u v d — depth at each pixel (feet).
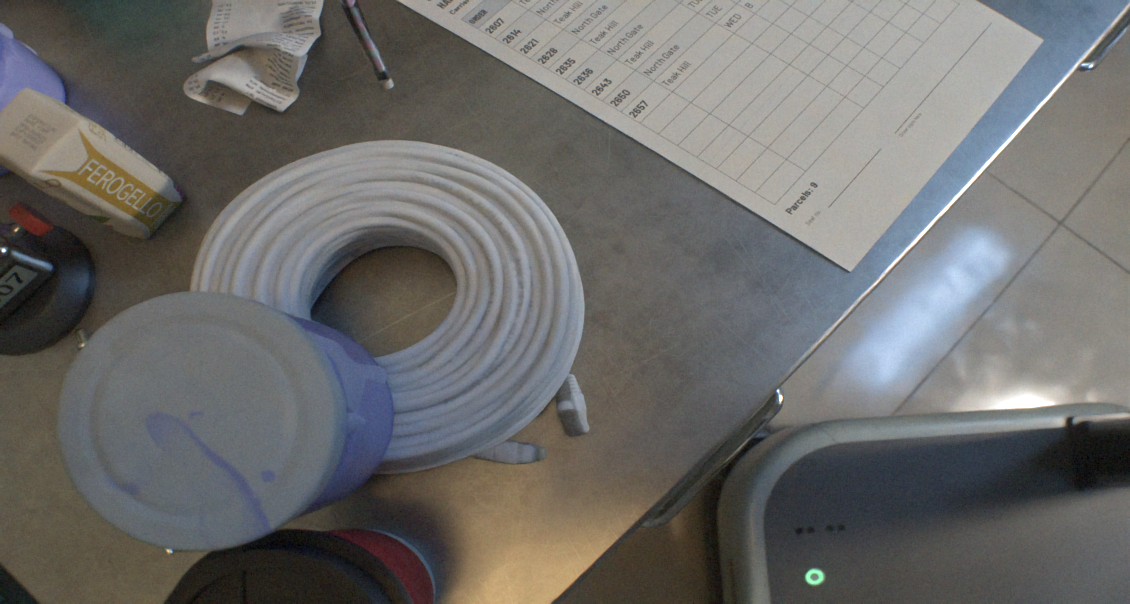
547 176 1.337
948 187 1.339
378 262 1.296
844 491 2.783
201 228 1.310
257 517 0.781
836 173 1.337
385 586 0.839
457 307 1.109
